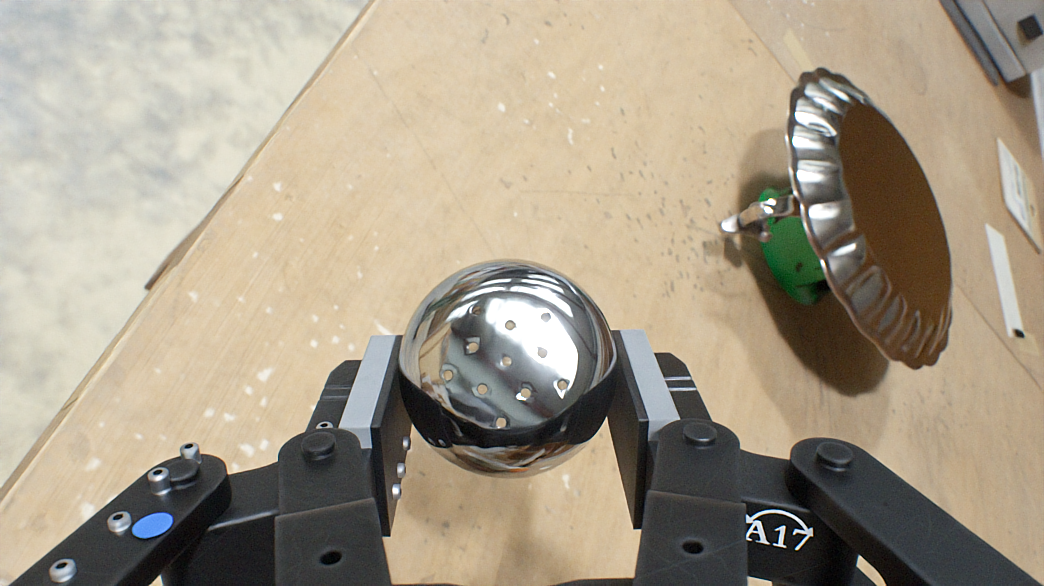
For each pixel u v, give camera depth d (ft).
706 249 1.414
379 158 0.976
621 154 1.323
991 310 2.369
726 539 0.290
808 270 1.519
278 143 0.886
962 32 3.058
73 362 3.338
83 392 0.688
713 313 1.370
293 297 0.844
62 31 3.707
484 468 0.440
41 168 3.474
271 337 0.814
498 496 0.949
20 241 3.336
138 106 3.848
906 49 2.552
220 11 4.310
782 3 1.974
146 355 0.727
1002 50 3.164
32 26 3.623
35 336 3.272
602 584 0.301
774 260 1.538
